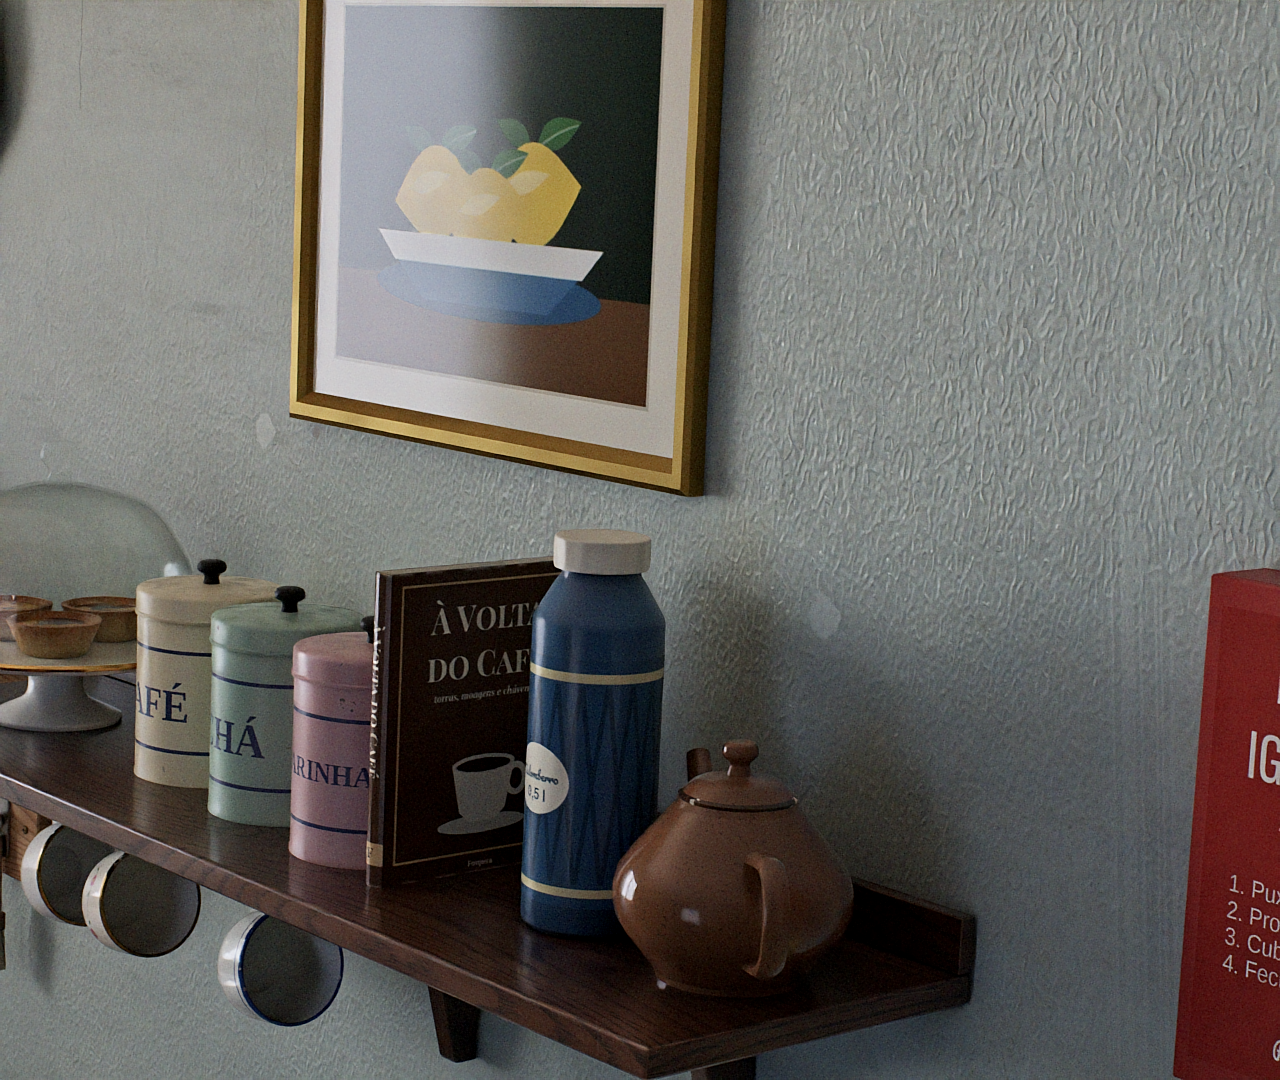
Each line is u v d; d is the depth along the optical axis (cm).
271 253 220.1
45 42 244.7
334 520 215.7
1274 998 145.3
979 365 164.6
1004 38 161.6
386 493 210.4
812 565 176.2
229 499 226.8
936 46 165.6
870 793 173.5
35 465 250.6
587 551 168.1
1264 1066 146.0
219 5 223.5
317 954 203.7
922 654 169.4
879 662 172.2
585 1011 157.2
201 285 228.0
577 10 188.9
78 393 244.1
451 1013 203.6
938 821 169.3
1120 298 156.3
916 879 171.0
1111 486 157.6
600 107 187.8
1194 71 151.5
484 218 198.1
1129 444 156.4
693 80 179.3
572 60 189.7
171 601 201.8
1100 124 156.6
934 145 166.2
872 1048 174.7
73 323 244.0
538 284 193.9
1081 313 158.5
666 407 184.6
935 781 169.3
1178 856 155.6
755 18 177.1
